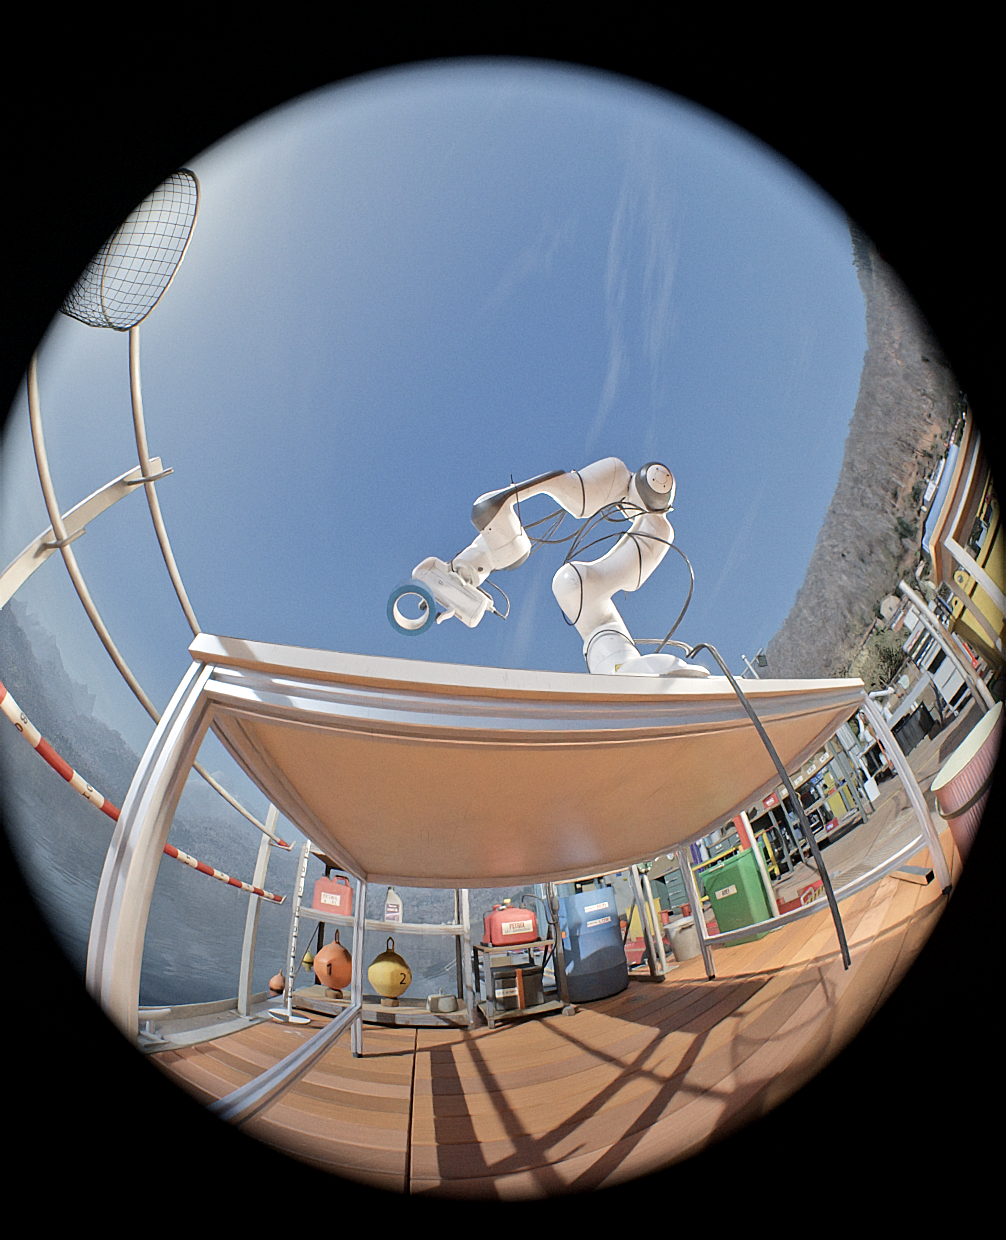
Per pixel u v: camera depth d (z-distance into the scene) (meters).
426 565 0.748
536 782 0.451
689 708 0.342
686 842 1.207
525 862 0.891
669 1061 0.279
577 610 0.672
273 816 1.098
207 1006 0.303
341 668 0.282
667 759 0.465
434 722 0.274
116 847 0.090
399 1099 0.251
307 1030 0.515
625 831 0.775
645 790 0.551
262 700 0.243
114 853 0.086
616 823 0.690
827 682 0.456
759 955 0.645
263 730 0.336
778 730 0.508
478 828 0.587
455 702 0.294
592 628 0.705
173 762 0.174
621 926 4.266
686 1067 0.222
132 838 0.105
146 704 0.405
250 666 0.263
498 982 1.058
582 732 0.297
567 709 0.312
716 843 3.096
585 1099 0.233
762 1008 0.282
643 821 0.732
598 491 0.679
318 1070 0.285
